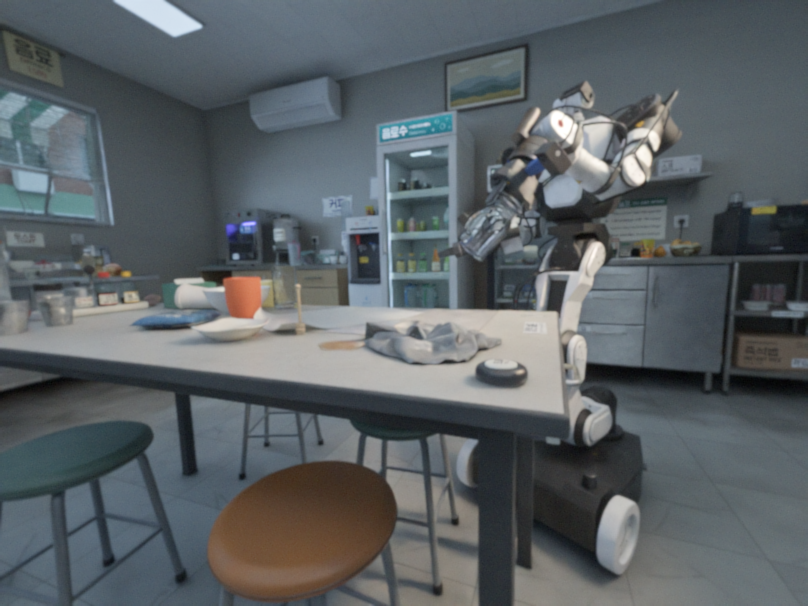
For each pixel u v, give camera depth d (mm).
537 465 1275
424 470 1006
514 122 3079
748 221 2241
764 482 1472
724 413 2105
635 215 2847
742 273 2661
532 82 2993
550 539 1191
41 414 2323
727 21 2522
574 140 857
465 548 1161
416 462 1656
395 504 682
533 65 2975
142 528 1289
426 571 1079
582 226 1212
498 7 2683
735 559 1107
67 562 814
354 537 588
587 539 1074
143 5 2564
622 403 2270
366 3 2608
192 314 928
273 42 3041
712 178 2653
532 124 871
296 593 517
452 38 3036
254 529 613
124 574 1102
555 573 1065
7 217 2765
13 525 1330
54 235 3032
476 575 1062
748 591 1004
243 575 531
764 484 1460
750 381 2620
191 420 1597
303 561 544
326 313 1101
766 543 1167
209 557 576
